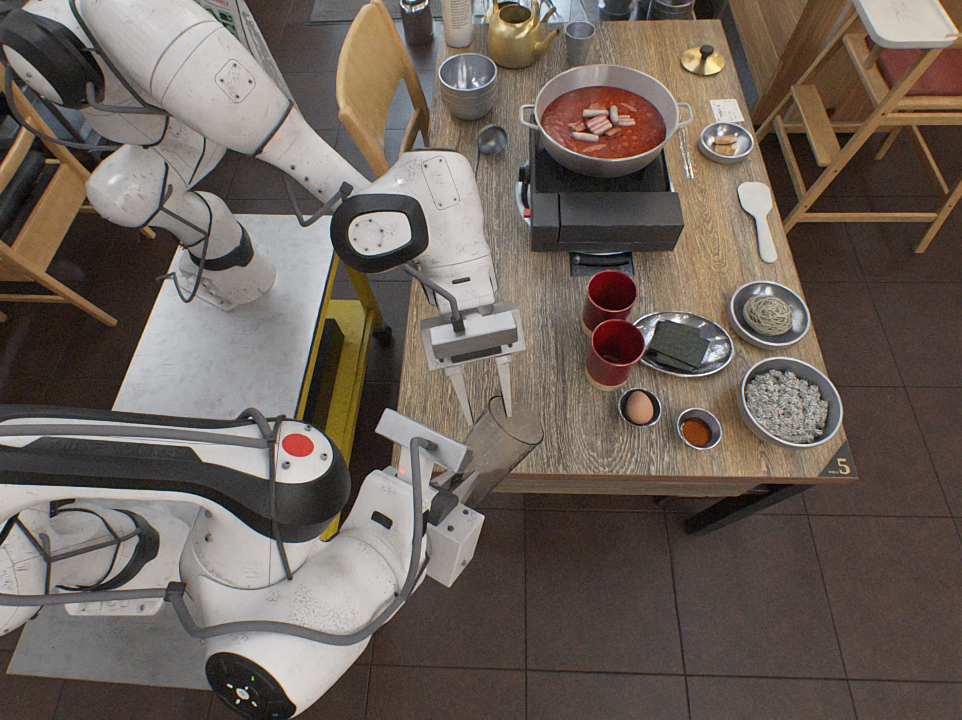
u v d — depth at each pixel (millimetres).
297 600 393
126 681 842
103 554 740
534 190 1031
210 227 988
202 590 396
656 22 1371
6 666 1373
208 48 525
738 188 1092
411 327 970
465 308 577
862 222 1947
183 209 931
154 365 1108
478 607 1400
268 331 1137
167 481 343
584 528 1483
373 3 1253
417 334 963
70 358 1799
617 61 1303
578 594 1406
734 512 1155
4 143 2005
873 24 1279
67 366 1785
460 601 1408
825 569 1412
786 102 1843
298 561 417
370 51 1250
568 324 961
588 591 1408
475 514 551
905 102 1445
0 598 337
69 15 543
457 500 551
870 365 1681
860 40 1575
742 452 841
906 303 1782
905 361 1683
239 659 353
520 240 1054
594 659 1335
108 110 583
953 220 1937
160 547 858
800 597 1383
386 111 1311
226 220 1023
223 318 1156
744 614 1370
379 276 1911
